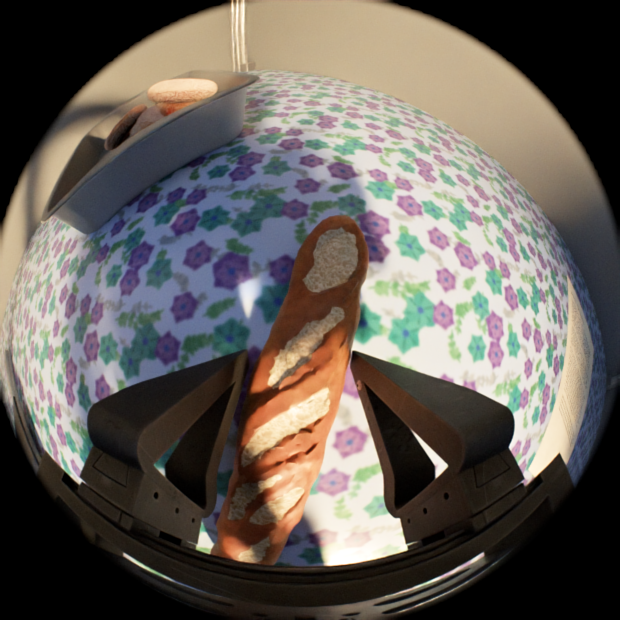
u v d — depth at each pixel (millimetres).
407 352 120
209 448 63
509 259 150
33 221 123
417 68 161
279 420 84
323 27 134
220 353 114
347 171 159
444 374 117
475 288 136
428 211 153
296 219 141
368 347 120
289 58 245
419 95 217
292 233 137
